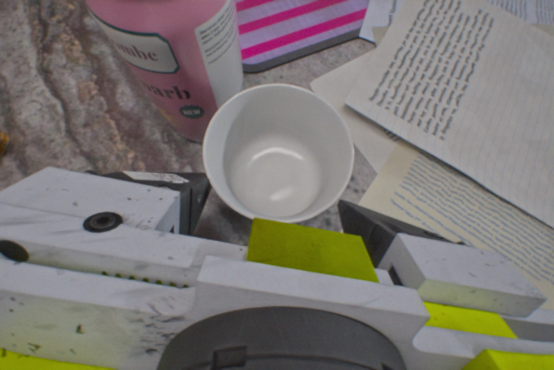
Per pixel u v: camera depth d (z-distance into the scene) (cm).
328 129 15.4
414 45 23.9
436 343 5.3
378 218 11.6
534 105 22.7
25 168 18.7
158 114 20.7
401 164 20.4
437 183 20.0
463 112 22.0
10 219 5.6
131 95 21.1
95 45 22.4
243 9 24.1
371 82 22.7
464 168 19.7
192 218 10.7
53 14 23.2
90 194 7.0
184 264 5.6
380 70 23.1
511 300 7.5
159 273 5.6
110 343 5.1
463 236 18.8
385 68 23.1
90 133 19.8
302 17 24.2
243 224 18.4
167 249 5.8
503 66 23.8
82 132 19.8
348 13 24.7
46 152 19.2
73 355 5.4
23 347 5.3
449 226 19.0
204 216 18.4
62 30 22.7
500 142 21.4
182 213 8.9
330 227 18.7
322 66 23.1
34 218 5.7
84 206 6.6
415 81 22.8
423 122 21.6
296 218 12.5
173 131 20.3
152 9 9.2
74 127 19.9
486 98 22.5
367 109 20.9
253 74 22.4
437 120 21.7
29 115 20.0
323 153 17.0
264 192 18.5
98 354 5.3
